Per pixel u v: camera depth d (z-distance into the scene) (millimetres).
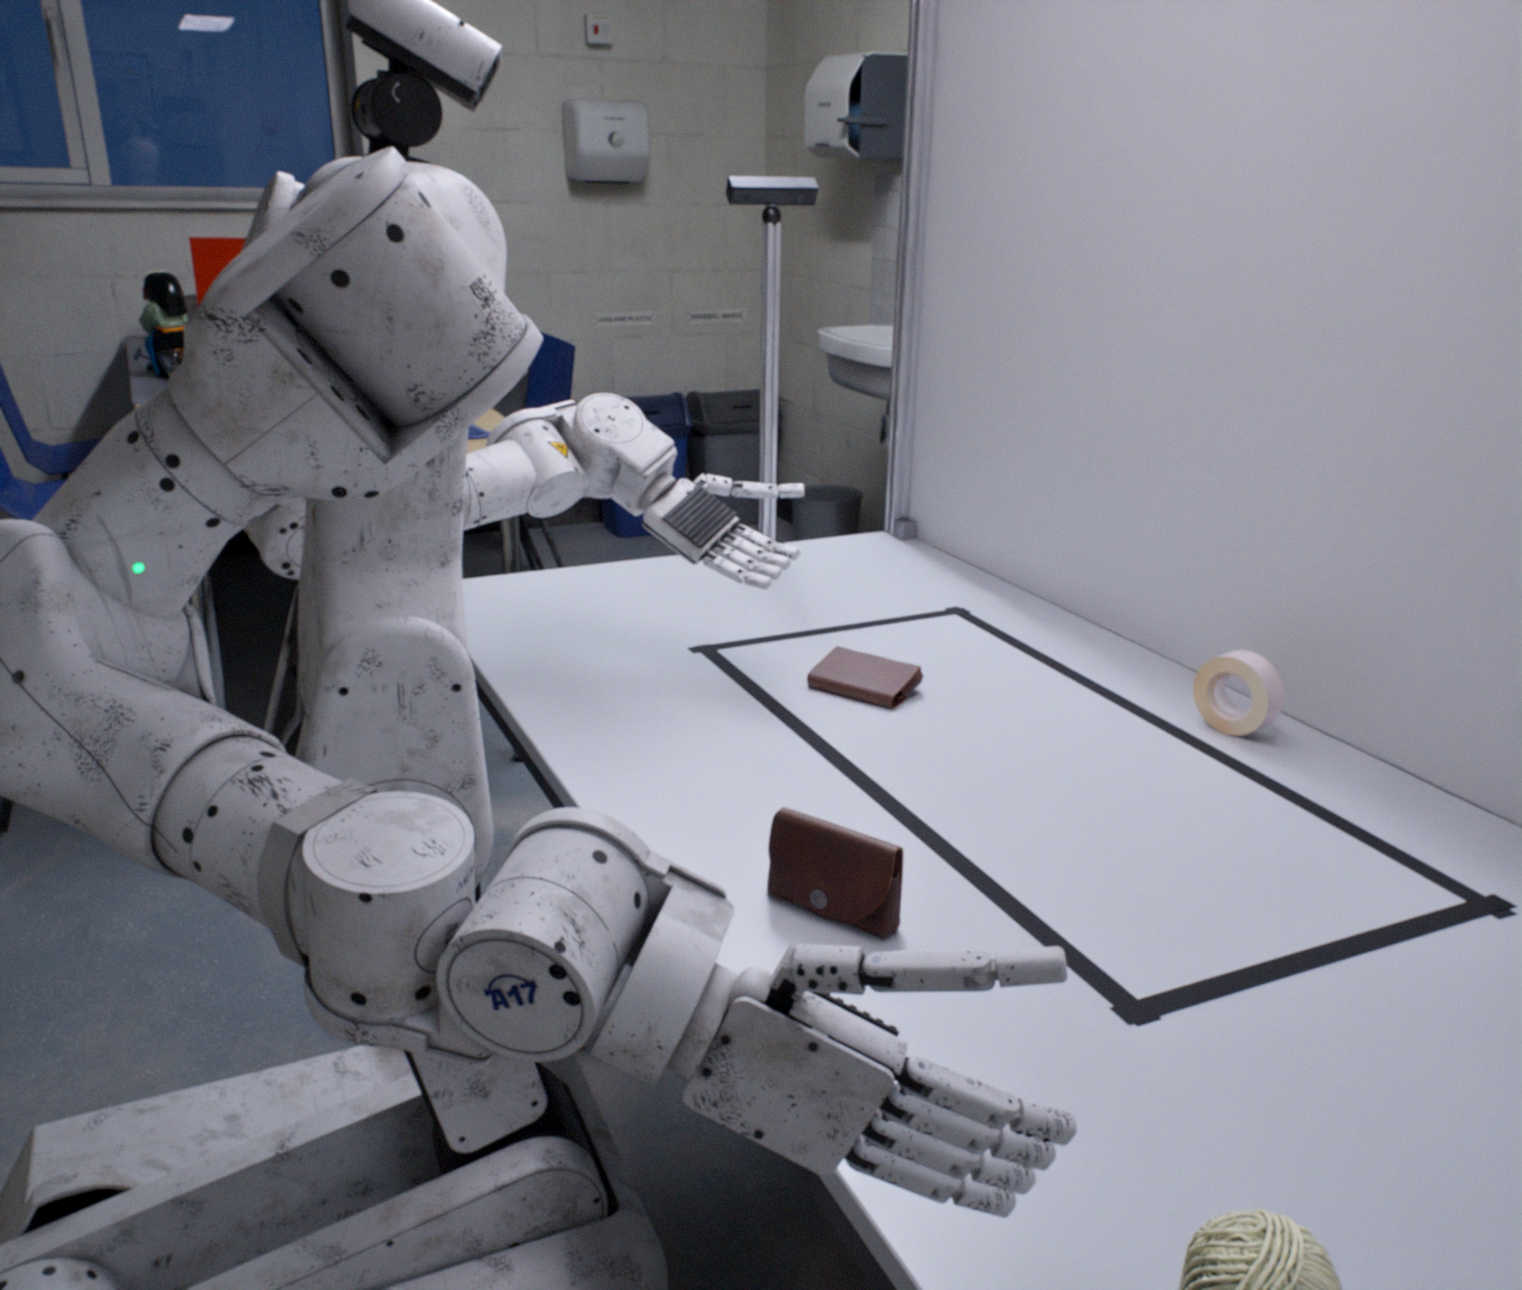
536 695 1460
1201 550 1529
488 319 768
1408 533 1278
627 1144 1864
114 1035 2081
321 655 976
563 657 1571
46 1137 1328
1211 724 1407
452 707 999
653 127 4584
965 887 1092
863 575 1902
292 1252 1146
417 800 653
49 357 4056
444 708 997
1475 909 1080
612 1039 600
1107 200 1594
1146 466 1593
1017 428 1814
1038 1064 884
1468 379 1200
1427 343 1233
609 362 4785
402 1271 1167
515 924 585
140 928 2359
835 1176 792
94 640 731
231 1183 1246
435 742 1003
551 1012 598
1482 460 1199
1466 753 1255
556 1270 1177
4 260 3930
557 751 1324
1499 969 1002
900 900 1023
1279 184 1361
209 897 2456
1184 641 1575
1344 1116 845
